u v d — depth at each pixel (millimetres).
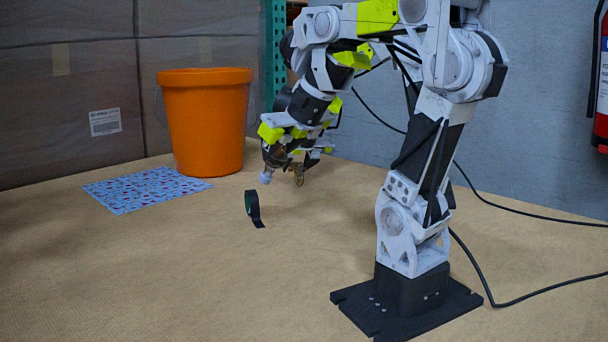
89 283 584
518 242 704
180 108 1016
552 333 453
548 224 771
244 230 780
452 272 619
